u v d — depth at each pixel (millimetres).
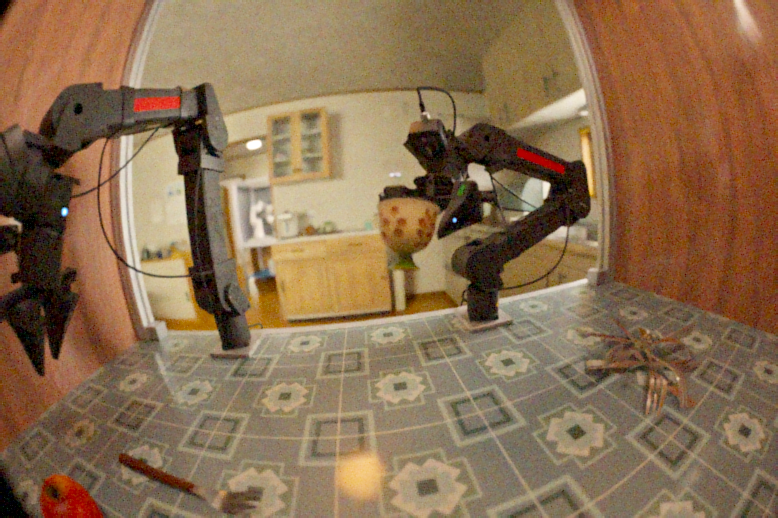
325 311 2441
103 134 128
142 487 84
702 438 88
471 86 2608
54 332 89
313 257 2337
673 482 71
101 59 194
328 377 328
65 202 96
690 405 132
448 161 390
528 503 120
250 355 373
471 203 324
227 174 4320
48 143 63
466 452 189
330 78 2174
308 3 1081
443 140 320
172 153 2311
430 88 305
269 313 2705
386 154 2709
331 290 2404
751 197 168
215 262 345
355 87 2465
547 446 173
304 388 301
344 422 241
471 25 1462
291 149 2272
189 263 2318
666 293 388
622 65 389
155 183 2318
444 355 369
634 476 101
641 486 88
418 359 365
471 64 2089
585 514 91
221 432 199
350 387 306
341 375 334
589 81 479
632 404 181
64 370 140
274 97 2323
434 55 1928
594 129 515
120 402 181
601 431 166
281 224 2381
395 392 293
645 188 429
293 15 1161
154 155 2259
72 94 73
